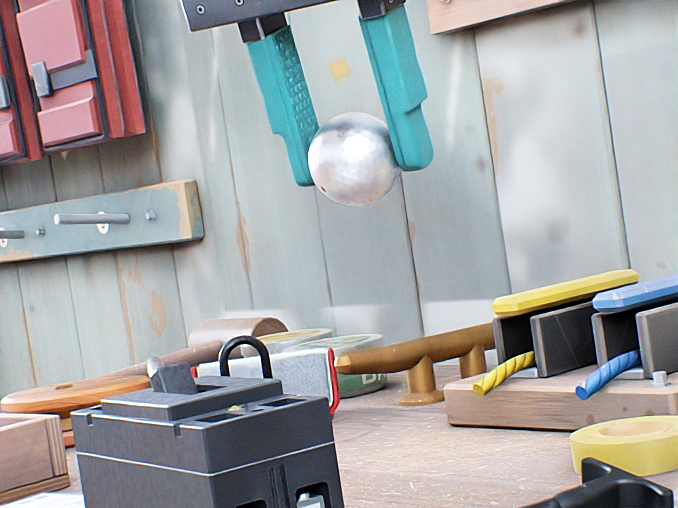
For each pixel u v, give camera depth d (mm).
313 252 1541
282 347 1337
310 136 680
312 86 1503
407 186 1412
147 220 1741
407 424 1050
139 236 1761
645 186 1191
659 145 1174
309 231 1541
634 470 778
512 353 1002
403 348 1129
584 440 802
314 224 1533
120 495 747
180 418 695
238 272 1655
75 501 895
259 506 683
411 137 648
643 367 904
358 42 1438
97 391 1176
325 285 1533
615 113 1204
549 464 843
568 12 1228
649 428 827
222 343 1499
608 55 1201
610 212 1224
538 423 945
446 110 1357
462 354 1162
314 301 1554
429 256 1402
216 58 1629
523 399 953
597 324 928
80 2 1648
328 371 1135
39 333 2050
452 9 1303
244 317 1656
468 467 868
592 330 1001
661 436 782
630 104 1191
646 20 1167
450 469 870
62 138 1719
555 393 930
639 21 1172
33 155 1824
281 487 682
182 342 1766
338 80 1469
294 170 679
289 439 685
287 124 671
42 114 1745
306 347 1254
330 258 1520
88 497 782
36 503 907
